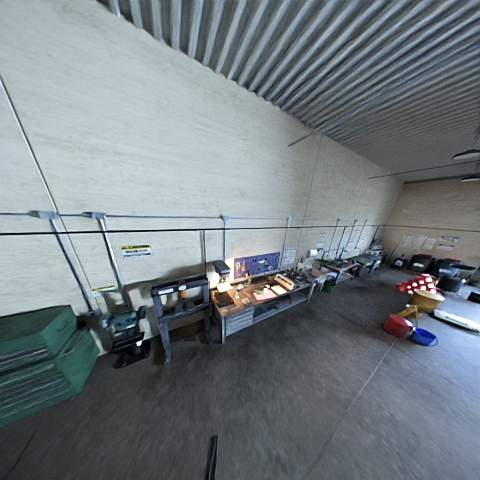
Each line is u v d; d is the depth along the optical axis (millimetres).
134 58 1275
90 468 1138
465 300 3786
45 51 1056
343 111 2129
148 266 1934
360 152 3399
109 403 1521
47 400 1377
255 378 1805
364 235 5608
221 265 2186
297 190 2880
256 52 1377
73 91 1174
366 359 2102
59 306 1600
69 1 1037
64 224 1405
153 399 1567
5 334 1189
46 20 1019
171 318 1968
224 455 1223
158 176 1653
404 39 1259
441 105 1953
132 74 1300
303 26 1199
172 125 1562
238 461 1197
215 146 1848
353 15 1122
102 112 1287
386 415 1512
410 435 1378
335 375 1874
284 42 1289
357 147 3198
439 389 1763
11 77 1025
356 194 4164
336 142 2979
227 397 1608
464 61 1409
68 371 1415
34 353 1225
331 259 4502
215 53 1428
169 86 1447
